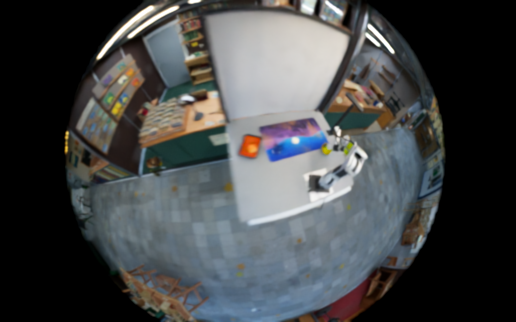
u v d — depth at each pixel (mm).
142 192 1515
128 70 950
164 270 928
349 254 1076
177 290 699
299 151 836
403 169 1629
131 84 1208
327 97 826
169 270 957
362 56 1966
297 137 885
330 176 577
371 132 2109
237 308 713
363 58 1981
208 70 2385
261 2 1023
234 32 343
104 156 733
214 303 735
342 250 1142
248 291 936
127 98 1183
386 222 1157
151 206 1431
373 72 1911
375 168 1705
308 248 1241
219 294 868
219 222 1424
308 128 924
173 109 1112
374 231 1155
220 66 517
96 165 817
